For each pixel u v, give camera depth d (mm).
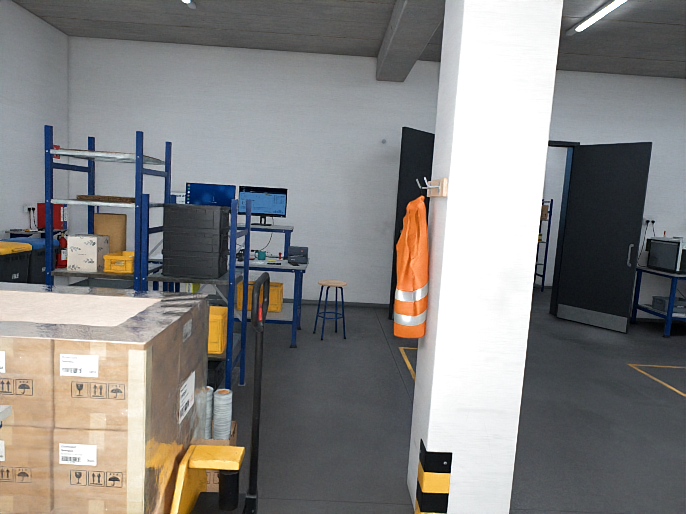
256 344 1936
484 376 2216
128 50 6649
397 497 2547
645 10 4694
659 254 6572
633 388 4391
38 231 5755
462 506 2286
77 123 6742
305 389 3910
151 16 5671
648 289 7192
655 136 6940
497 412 2237
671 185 7025
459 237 2142
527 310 2186
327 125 6821
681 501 2667
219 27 5906
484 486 2277
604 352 5495
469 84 2069
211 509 1990
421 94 6802
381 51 6114
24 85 5741
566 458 3060
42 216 6132
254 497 1993
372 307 7108
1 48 5314
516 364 2213
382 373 4384
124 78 6689
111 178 6837
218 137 6806
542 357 5163
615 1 4417
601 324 6655
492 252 2152
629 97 6871
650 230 7092
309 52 6695
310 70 6732
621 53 5966
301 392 3845
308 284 7069
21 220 5830
